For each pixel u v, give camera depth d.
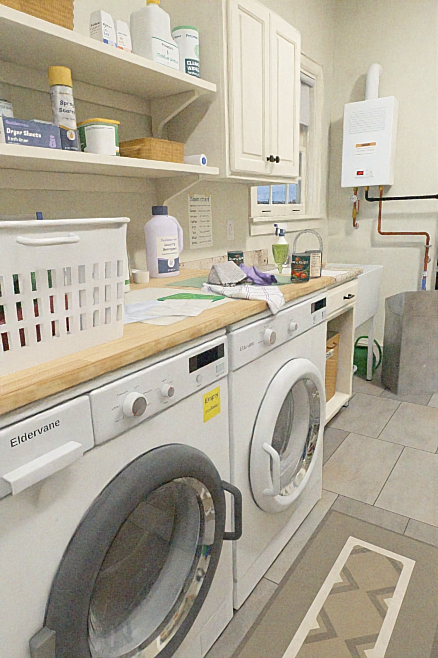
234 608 1.442
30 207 1.521
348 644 1.301
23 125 1.200
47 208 1.574
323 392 1.678
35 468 0.691
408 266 3.469
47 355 0.800
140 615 1.084
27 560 0.735
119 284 0.918
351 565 1.590
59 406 0.752
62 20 1.248
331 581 1.525
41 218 1.482
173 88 1.734
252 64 1.928
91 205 1.729
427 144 3.211
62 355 0.828
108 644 0.991
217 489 1.119
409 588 1.486
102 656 0.939
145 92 1.777
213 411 1.147
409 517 1.839
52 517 0.766
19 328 0.743
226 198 2.479
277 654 1.279
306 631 1.346
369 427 2.609
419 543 1.684
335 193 3.666
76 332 0.844
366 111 3.233
